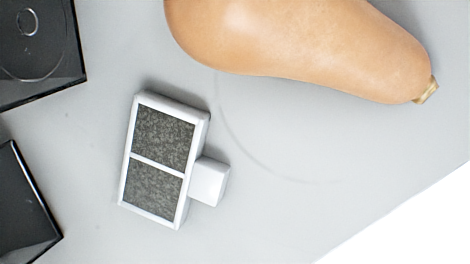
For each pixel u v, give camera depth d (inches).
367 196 9.45
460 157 8.62
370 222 9.60
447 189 14.01
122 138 10.97
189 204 10.87
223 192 10.45
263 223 10.43
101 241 12.20
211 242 11.06
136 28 9.98
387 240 15.15
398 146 8.94
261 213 10.37
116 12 10.01
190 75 9.90
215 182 9.95
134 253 11.95
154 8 9.70
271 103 9.51
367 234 15.32
